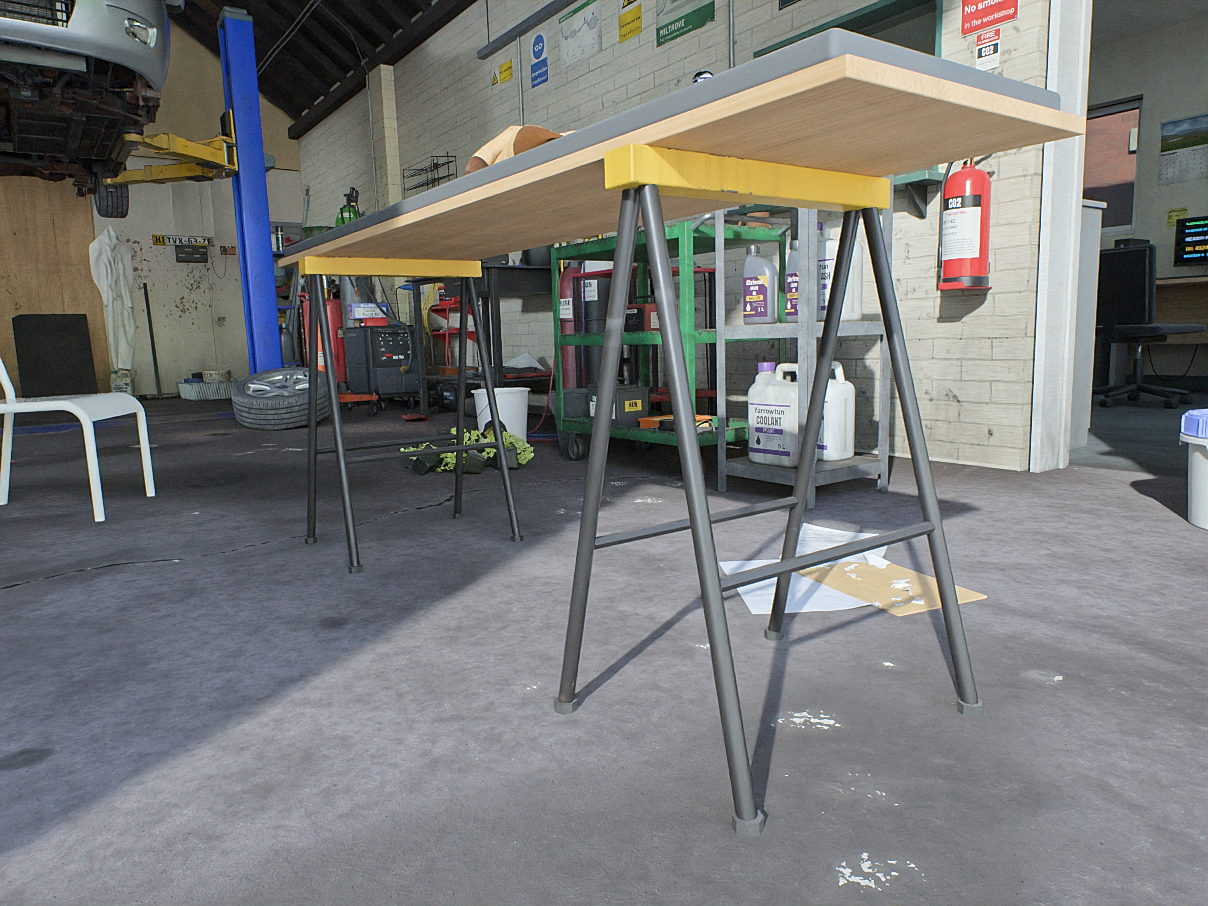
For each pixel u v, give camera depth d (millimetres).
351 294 6363
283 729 1070
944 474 2737
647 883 748
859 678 1170
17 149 5449
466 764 968
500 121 5330
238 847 821
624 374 4525
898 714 1058
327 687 1197
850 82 657
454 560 1864
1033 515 2119
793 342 2699
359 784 931
